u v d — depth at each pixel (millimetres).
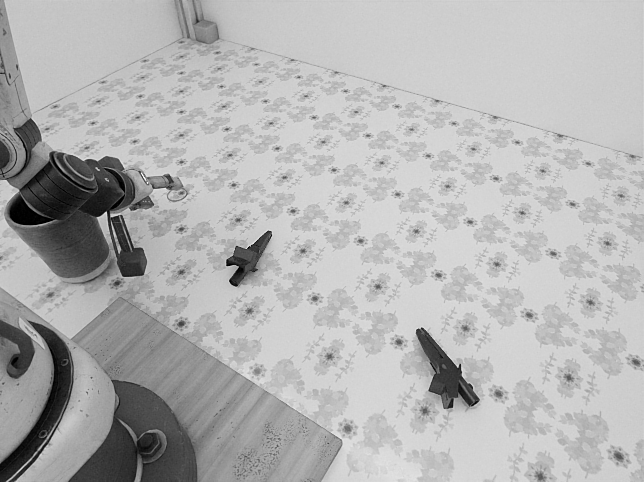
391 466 401
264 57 965
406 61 817
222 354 480
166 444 360
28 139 362
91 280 553
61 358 260
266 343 488
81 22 835
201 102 841
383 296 529
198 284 546
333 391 450
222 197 655
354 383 455
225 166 705
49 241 479
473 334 492
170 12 989
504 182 667
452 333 493
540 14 655
